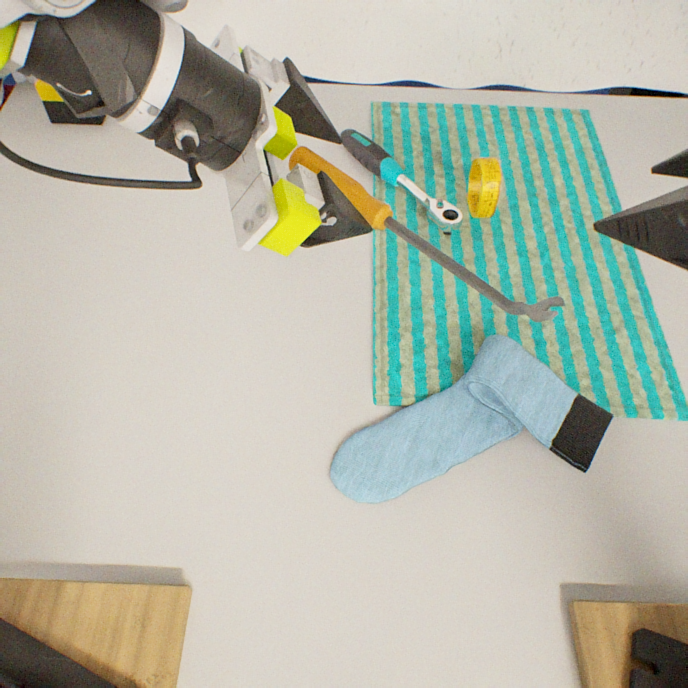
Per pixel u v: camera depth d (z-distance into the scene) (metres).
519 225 0.669
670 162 0.286
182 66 0.281
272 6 0.765
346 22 0.761
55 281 0.611
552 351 0.572
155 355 0.563
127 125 0.293
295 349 0.571
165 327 0.582
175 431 0.519
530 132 0.766
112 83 0.263
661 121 0.794
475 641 0.431
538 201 0.692
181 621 0.420
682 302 0.617
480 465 0.508
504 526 0.479
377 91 0.816
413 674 0.418
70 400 0.533
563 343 0.578
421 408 0.526
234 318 0.590
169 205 0.679
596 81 0.822
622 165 0.740
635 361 0.568
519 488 0.498
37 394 0.536
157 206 0.677
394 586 0.451
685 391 0.556
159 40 0.278
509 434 0.515
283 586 0.449
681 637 0.422
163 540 0.466
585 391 0.548
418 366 0.559
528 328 0.587
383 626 0.435
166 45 0.275
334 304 0.604
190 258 0.634
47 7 0.198
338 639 0.429
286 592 0.446
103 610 0.422
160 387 0.543
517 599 0.448
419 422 0.520
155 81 0.275
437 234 0.658
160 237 0.650
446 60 0.797
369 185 0.707
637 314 0.601
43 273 0.617
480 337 0.580
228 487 0.491
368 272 0.629
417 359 0.563
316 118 0.392
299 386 0.548
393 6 0.748
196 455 0.507
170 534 0.468
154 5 0.290
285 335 0.580
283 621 0.435
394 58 0.804
